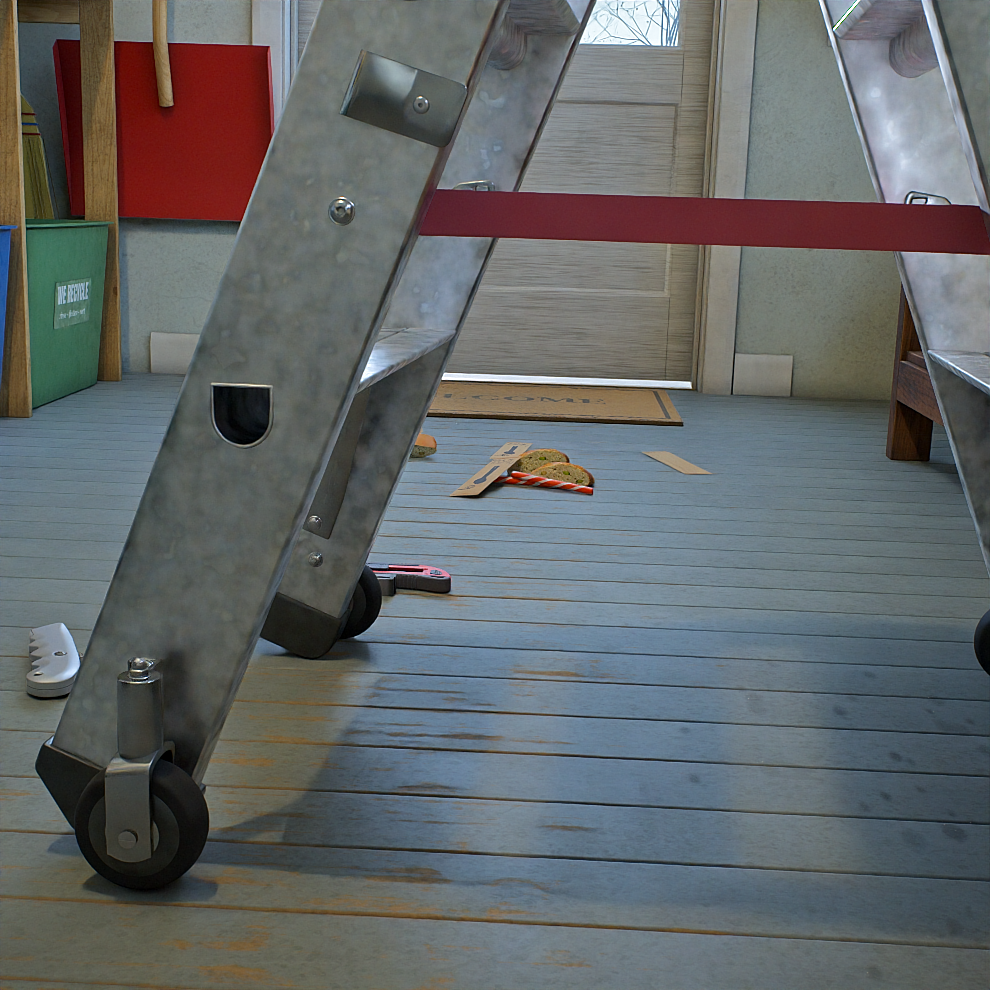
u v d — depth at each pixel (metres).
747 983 0.743
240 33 2.993
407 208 0.760
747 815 0.948
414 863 0.864
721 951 0.774
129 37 3.006
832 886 0.852
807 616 1.417
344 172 0.761
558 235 0.784
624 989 0.733
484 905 0.815
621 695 1.171
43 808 0.925
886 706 1.166
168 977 0.731
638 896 0.832
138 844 0.799
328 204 0.765
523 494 1.965
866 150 1.101
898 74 1.081
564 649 1.287
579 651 1.284
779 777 1.013
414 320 1.168
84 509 1.787
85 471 2.027
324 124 0.757
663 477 2.121
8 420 2.446
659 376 3.191
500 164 1.134
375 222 0.764
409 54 0.744
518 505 1.893
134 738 0.795
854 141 2.979
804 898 0.836
